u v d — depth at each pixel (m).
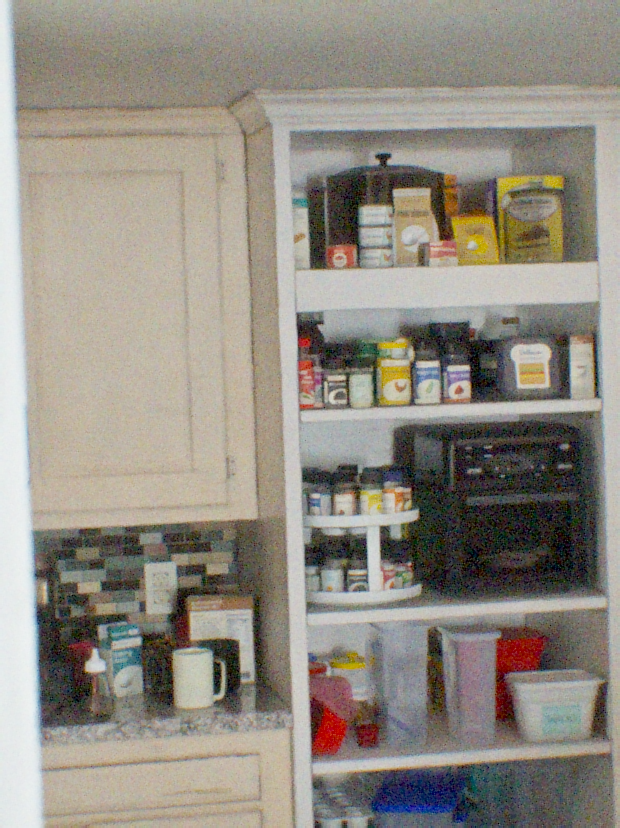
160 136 4.431
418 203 4.402
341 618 4.235
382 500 4.313
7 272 0.677
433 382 4.261
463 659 4.332
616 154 4.308
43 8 2.991
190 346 4.457
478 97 4.215
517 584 4.367
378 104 4.187
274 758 4.239
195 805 4.212
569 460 4.379
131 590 4.786
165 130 4.442
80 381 4.416
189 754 4.205
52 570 4.652
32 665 0.684
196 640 4.531
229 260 4.486
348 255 4.235
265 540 4.454
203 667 4.268
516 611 4.305
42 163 4.383
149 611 4.788
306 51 3.570
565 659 4.672
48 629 4.436
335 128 4.194
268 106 4.145
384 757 4.267
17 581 0.682
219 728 4.190
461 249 4.328
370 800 4.666
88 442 4.424
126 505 4.443
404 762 4.271
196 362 4.460
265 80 3.984
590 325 4.407
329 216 4.535
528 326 4.841
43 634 4.409
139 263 4.430
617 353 4.325
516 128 4.405
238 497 4.509
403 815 4.565
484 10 3.156
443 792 4.442
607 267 4.313
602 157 4.302
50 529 4.435
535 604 4.312
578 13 3.223
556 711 4.353
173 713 4.230
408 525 4.736
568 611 4.636
